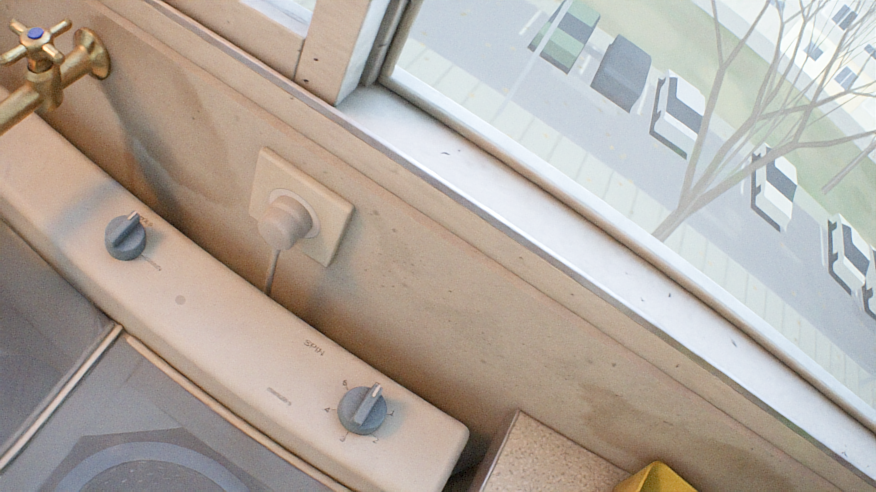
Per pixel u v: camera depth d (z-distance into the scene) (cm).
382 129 40.2
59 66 40.3
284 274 54.0
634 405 44.2
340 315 54.4
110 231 45.2
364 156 39.9
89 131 54.4
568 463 49.9
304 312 57.3
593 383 44.5
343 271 49.1
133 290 45.0
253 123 41.5
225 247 56.0
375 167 40.2
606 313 39.8
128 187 58.0
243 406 46.1
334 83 37.7
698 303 42.5
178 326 45.0
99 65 44.1
